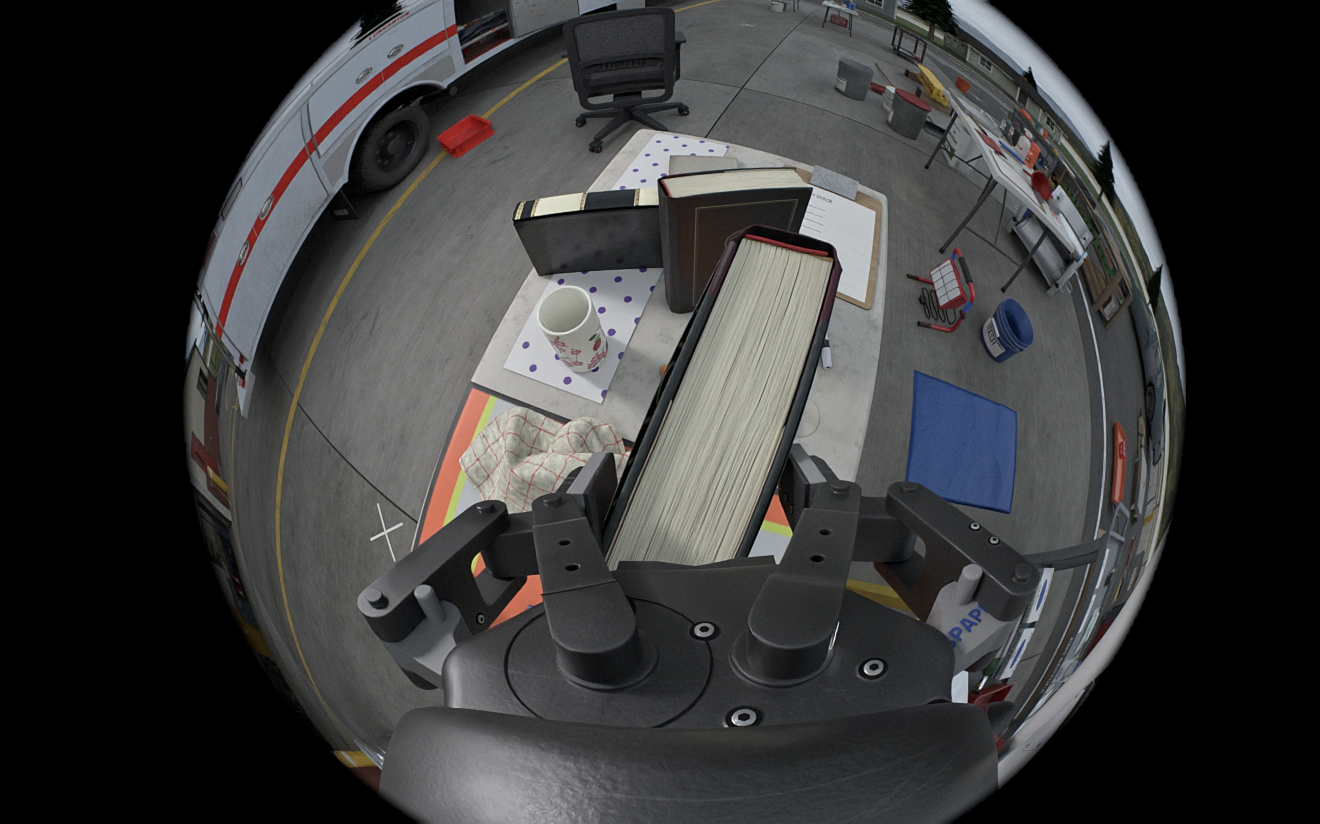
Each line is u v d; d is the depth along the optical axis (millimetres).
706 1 3904
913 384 1357
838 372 572
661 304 607
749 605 59
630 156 733
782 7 3521
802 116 1947
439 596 63
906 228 1626
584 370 560
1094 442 1239
